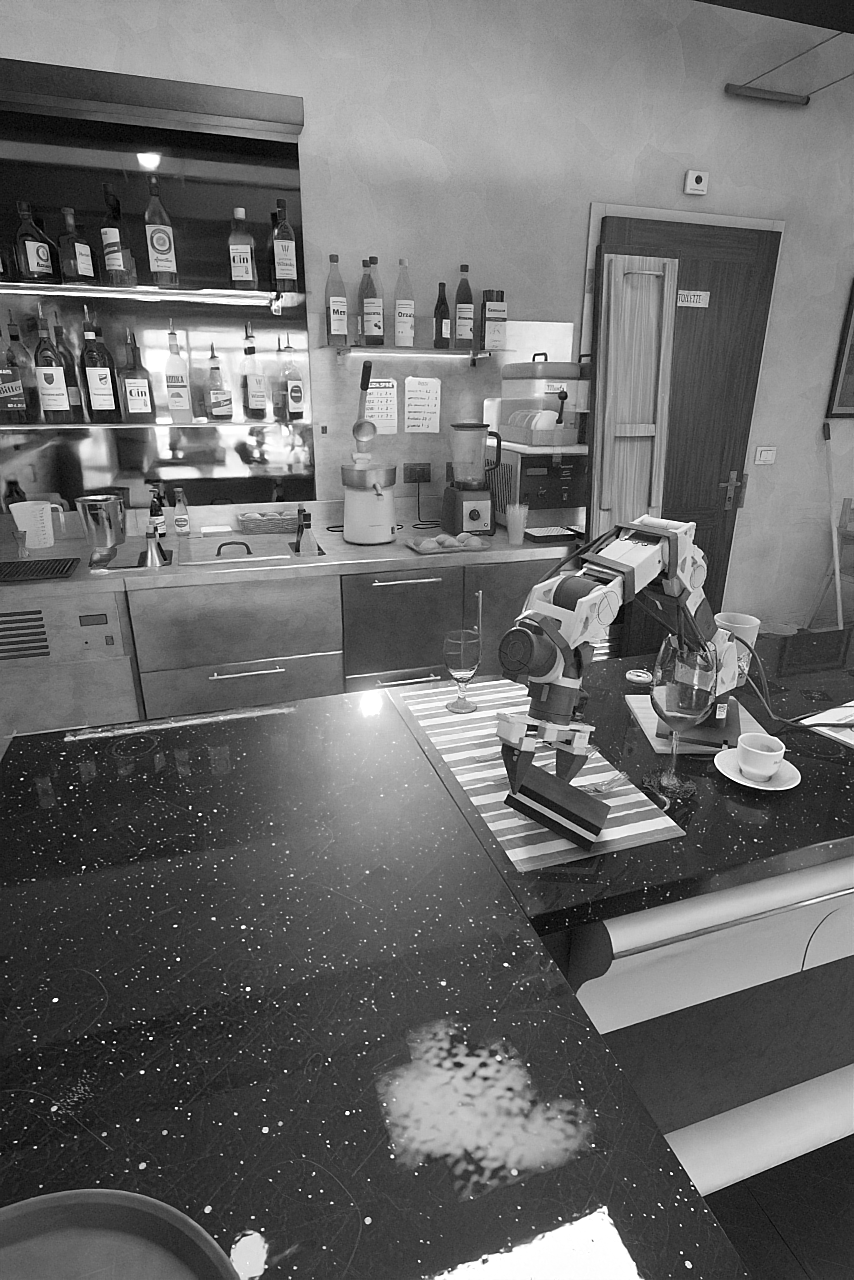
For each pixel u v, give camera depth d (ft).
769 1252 4.039
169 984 2.130
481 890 2.537
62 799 3.072
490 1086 1.827
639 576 2.852
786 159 9.668
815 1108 3.700
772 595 12.295
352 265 8.365
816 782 3.247
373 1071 1.864
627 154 8.958
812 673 4.488
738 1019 3.416
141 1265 1.439
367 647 7.829
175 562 7.287
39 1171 1.622
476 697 4.098
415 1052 1.918
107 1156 1.654
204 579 6.937
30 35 6.772
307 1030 1.982
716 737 3.534
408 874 2.617
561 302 9.330
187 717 3.835
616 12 8.361
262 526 8.600
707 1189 3.436
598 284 7.137
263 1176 1.615
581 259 9.222
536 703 2.814
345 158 7.969
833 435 11.540
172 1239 1.462
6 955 2.233
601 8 8.294
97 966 2.194
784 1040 3.618
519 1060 1.898
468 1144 1.685
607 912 2.538
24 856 2.700
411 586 7.751
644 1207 1.560
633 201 9.185
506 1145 1.683
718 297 9.845
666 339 7.437
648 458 7.797
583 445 8.311
